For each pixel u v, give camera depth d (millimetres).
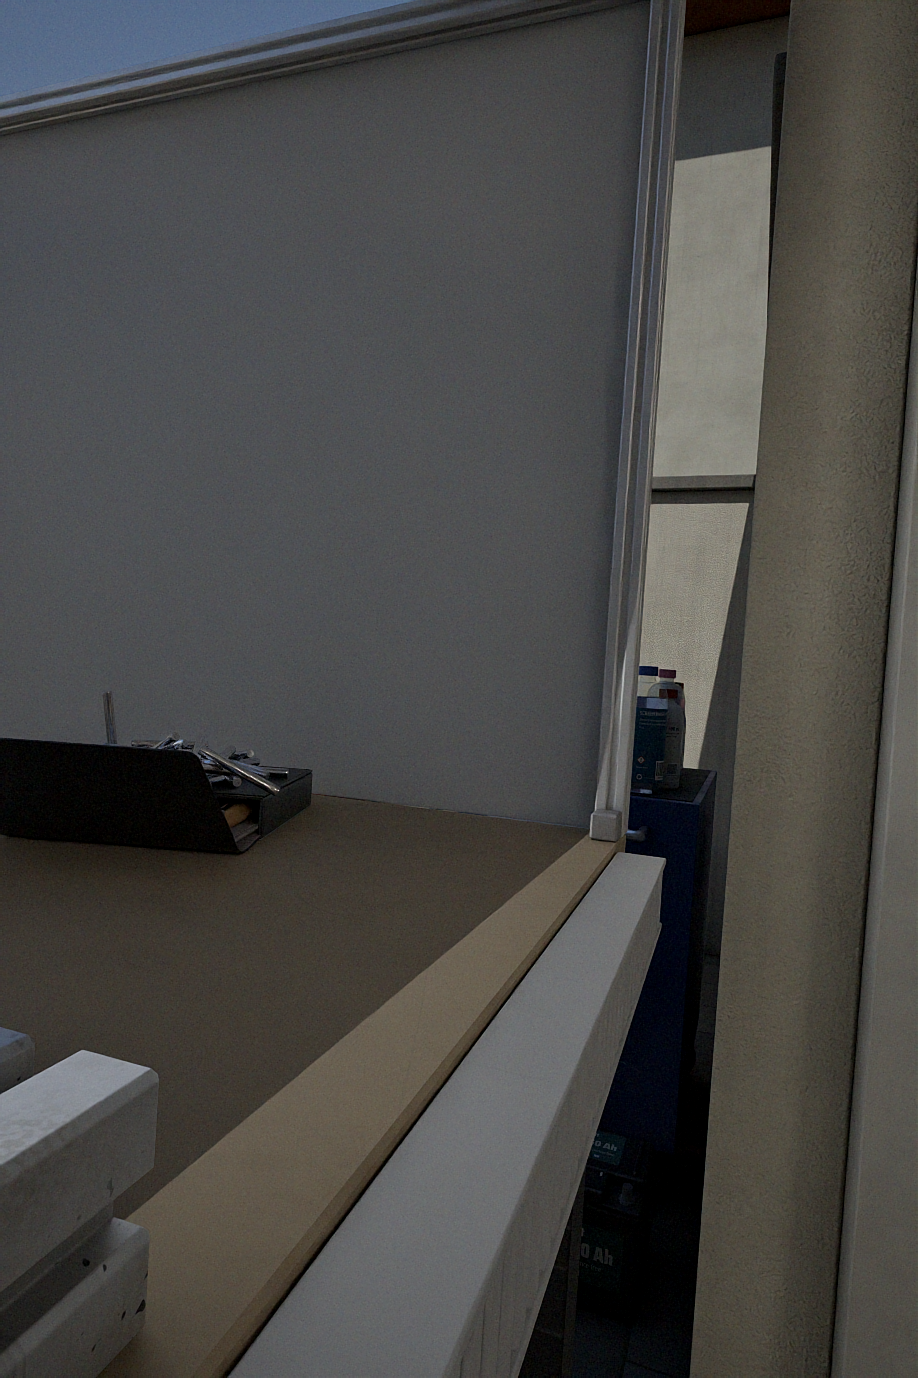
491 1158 174
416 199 599
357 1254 143
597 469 554
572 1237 508
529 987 271
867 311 591
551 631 565
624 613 533
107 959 264
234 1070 198
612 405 551
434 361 594
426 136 596
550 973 285
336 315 621
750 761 618
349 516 617
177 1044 209
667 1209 1482
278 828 486
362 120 613
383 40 592
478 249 583
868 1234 543
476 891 376
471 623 584
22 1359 98
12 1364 96
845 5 596
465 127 586
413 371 599
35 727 720
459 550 588
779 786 611
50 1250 101
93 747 356
